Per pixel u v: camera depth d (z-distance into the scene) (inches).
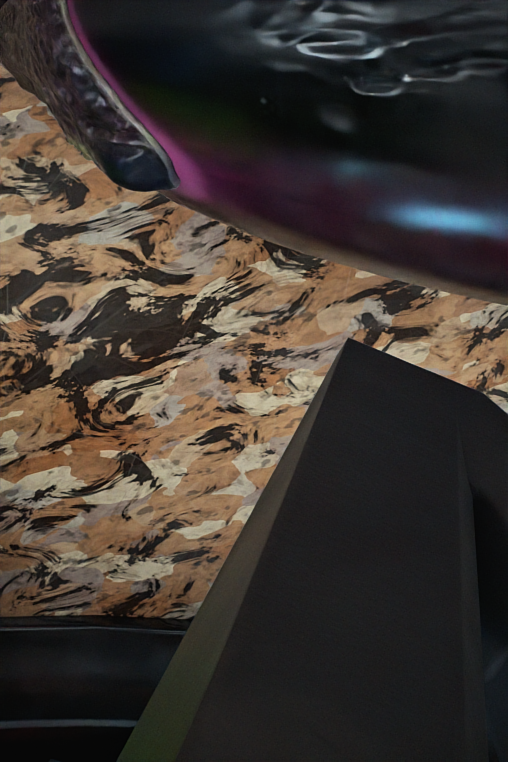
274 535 2.08
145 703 10.33
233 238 8.56
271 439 9.36
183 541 9.76
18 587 9.88
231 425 9.28
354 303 8.86
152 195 8.38
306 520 2.21
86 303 8.73
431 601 2.12
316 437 2.67
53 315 8.76
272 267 8.69
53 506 9.53
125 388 9.08
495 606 2.95
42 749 10.51
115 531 9.68
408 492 2.61
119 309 8.77
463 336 9.04
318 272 8.72
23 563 9.77
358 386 3.23
